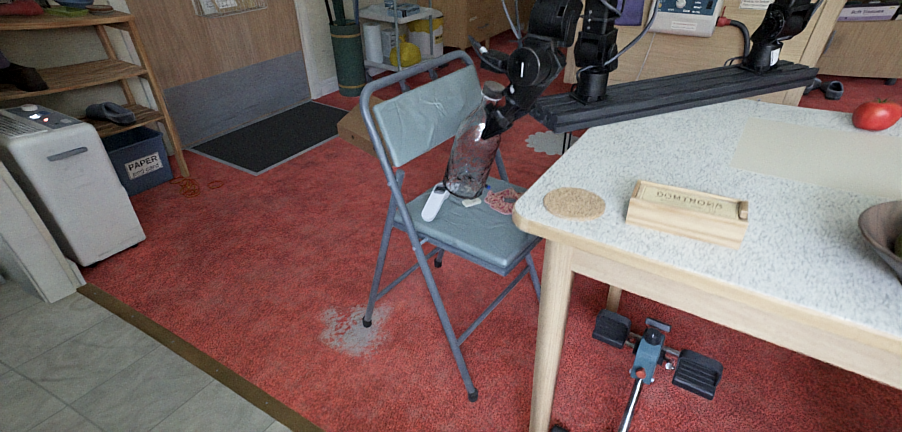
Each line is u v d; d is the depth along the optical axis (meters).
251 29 2.838
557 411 1.345
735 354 1.514
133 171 2.253
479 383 1.419
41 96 2.159
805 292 0.645
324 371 1.457
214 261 1.891
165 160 2.360
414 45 3.477
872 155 0.959
